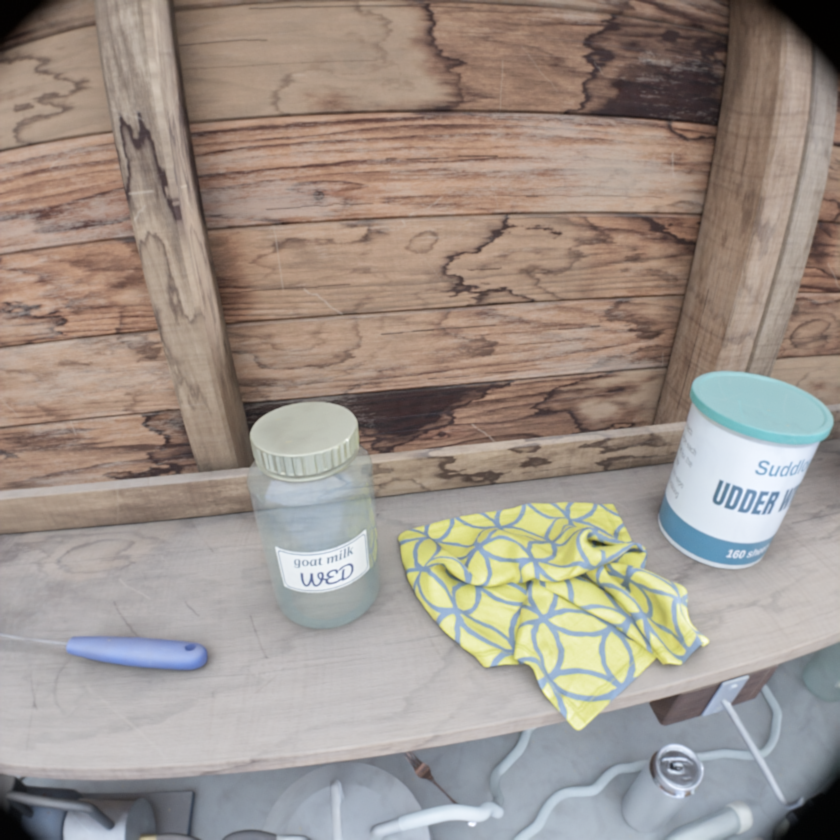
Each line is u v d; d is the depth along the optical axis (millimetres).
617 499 514
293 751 300
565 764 681
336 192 465
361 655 363
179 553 458
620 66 440
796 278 488
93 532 483
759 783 618
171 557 453
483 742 718
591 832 595
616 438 532
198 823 612
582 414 647
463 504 513
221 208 455
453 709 324
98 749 294
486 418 627
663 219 525
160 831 579
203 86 401
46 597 407
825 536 447
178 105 377
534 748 706
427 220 491
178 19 369
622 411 655
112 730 306
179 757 294
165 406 549
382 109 434
